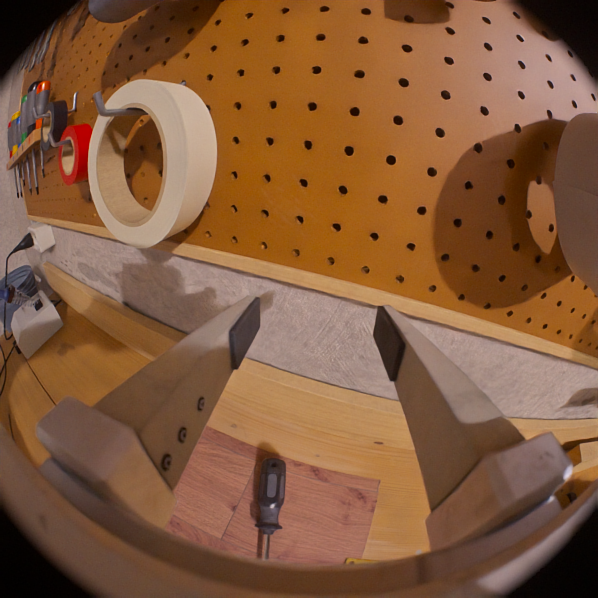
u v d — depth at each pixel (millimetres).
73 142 119
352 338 234
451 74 75
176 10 72
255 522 201
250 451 283
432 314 161
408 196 127
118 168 133
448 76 77
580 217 52
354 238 153
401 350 66
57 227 320
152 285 290
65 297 429
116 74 113
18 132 134
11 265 472
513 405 218
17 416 179
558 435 192
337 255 164
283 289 226
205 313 283
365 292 169
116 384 322
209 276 246
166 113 87
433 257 142
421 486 242
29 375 258
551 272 110
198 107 97
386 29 70
